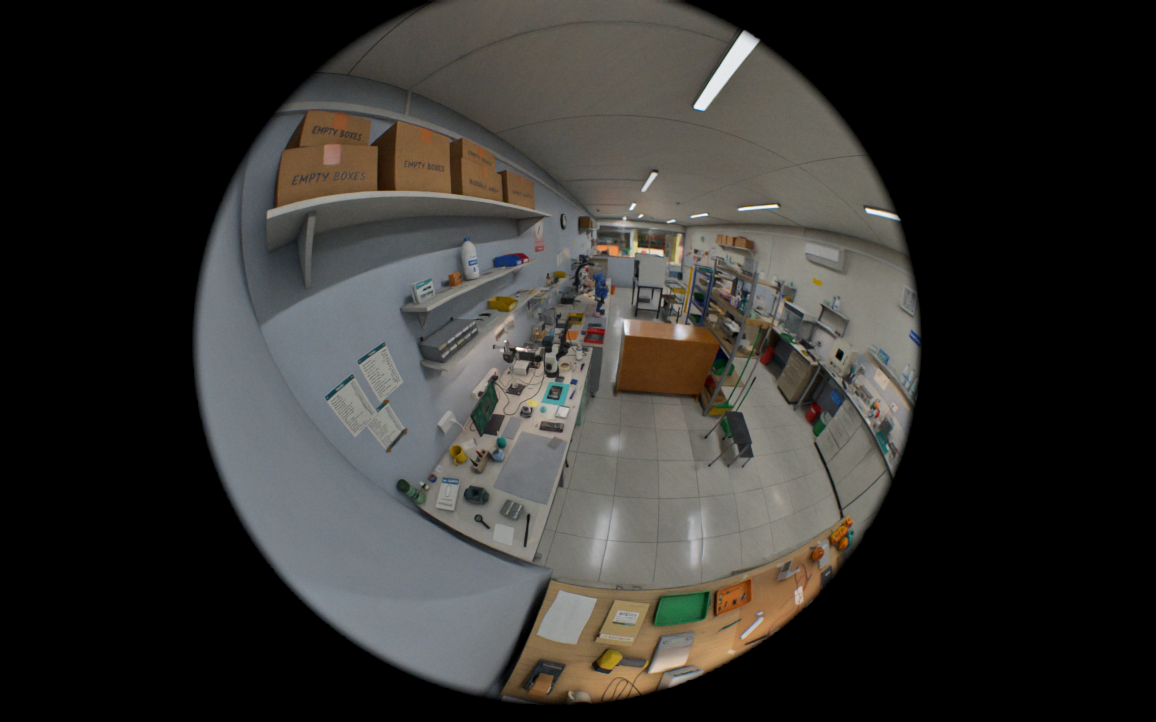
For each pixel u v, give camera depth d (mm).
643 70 293
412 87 253
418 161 379
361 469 472
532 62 301
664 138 937
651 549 893
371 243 509
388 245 588
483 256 1256
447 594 65
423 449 843
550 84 477
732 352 1536
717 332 1970
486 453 966
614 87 470
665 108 559
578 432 2012
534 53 243
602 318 2629
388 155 293
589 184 2705
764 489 948
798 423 1363
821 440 861
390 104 250
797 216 1212
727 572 473
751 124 337
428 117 464
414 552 126
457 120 631
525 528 660
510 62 285
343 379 462
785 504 682
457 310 1091
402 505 543
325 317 384
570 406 1347
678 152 1113
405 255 684
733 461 1272
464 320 1036
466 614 64
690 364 1966
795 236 1691
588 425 2085
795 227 1630
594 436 1951
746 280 1291
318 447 186
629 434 1927
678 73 238
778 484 903
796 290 1962
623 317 4619
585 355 1890
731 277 4447
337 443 397
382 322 630
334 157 141
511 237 1576
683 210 3971
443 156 461
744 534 690
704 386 2247
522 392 1487
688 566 670
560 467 952
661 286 4107
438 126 533
